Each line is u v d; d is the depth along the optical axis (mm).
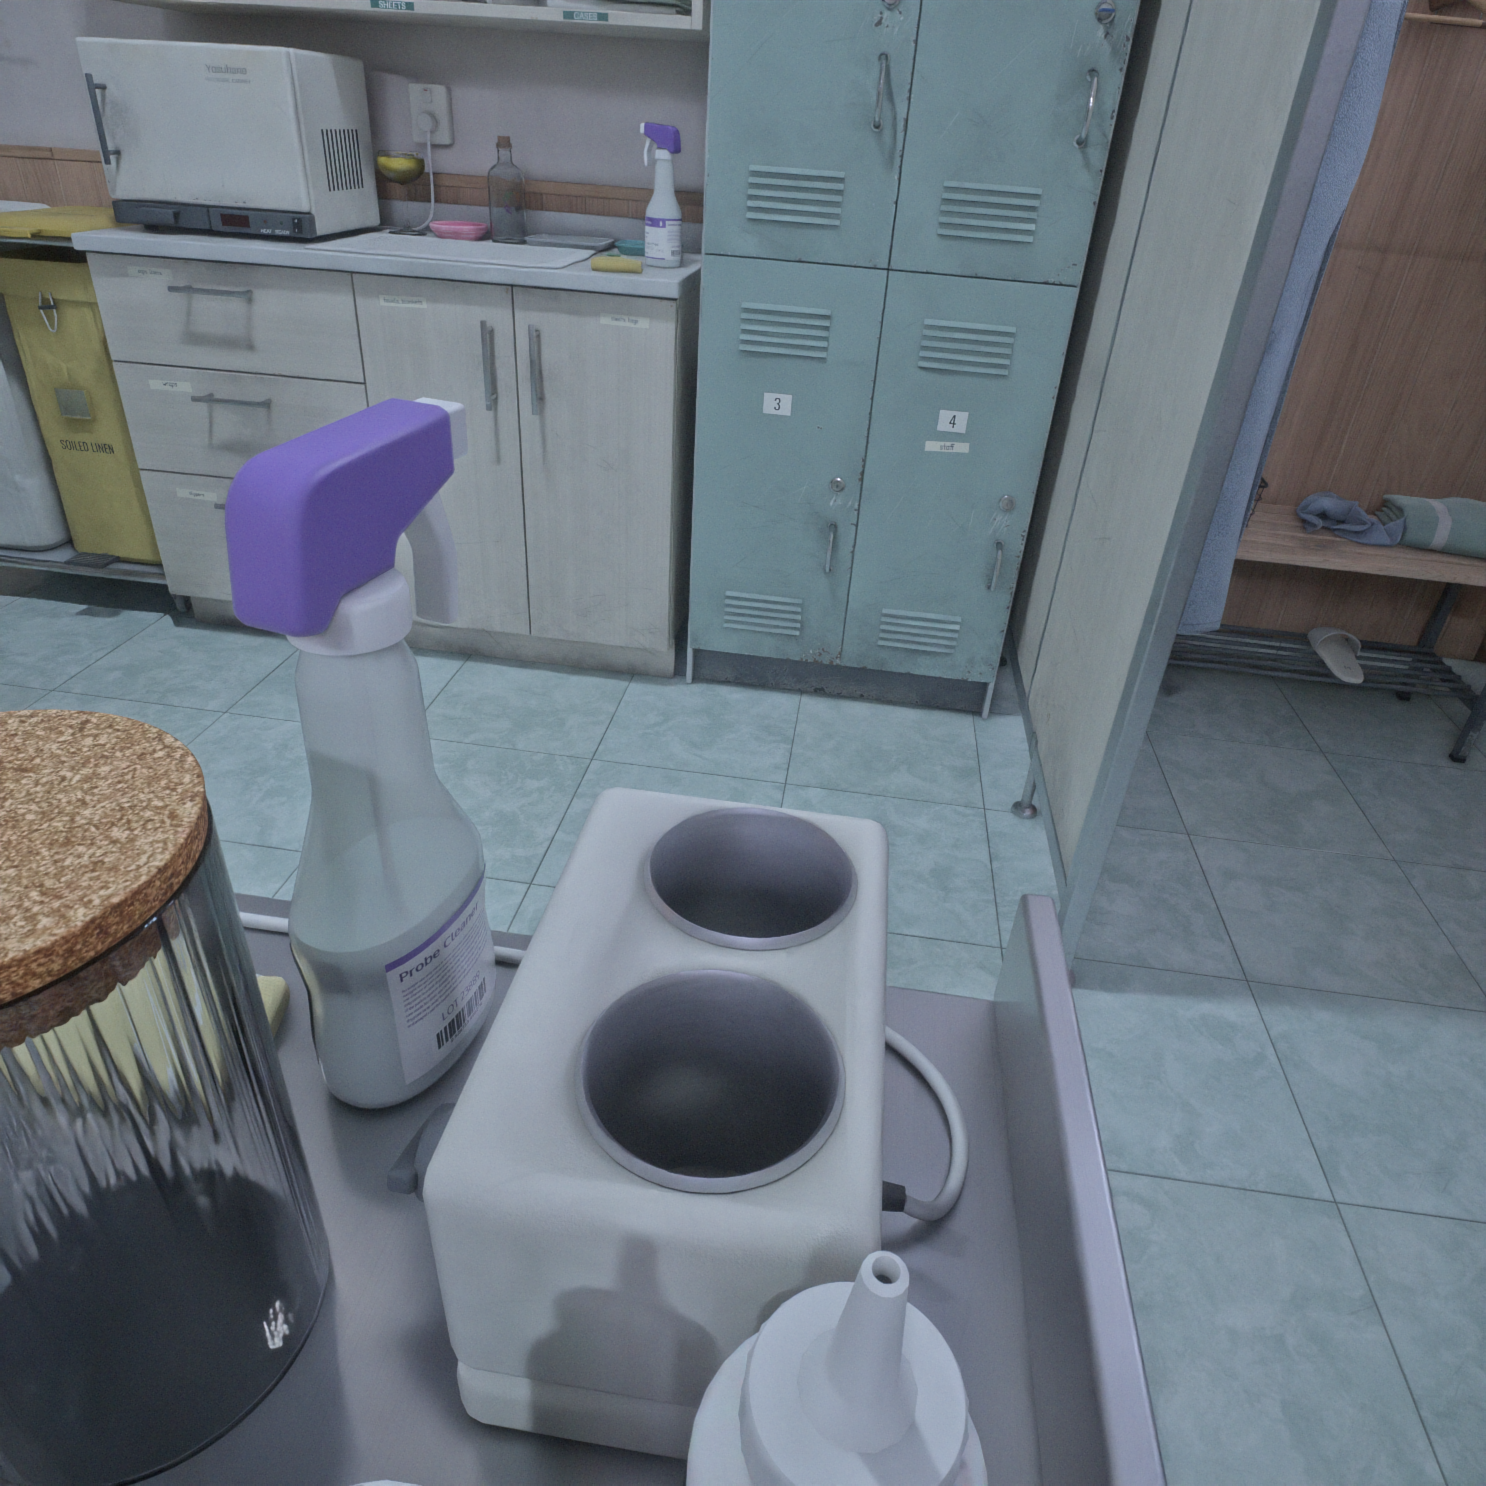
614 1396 260
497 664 2366
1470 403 2210
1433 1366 1104
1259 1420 1047
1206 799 2068
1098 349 1766
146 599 2542
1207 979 1614
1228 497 1434
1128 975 1611
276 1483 261
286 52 1793
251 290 1949
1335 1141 1358
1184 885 1819
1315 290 1349
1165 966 1634
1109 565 1518
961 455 1971
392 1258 316
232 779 1906
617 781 1985
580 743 2096
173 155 1901
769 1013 276
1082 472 1773
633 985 272
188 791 219
